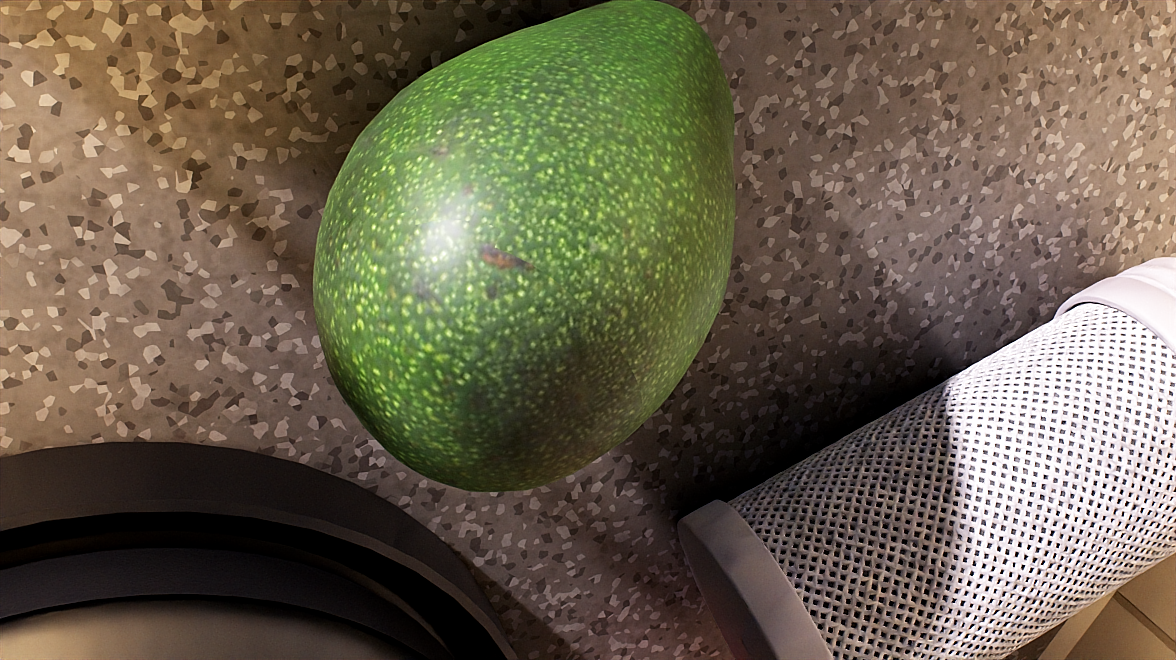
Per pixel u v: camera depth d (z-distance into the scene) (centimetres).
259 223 22.7
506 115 17.3
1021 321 31.2
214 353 23.6
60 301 22.0
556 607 29.8
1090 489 26.1
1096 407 26.6
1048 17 27.1
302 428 25.0
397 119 18.3
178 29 20.6
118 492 22.0
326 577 24.1
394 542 24.7
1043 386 27.2
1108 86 28.7
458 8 22.2
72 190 21.2
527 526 28.3
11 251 21.3
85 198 21.3
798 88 25.6
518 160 16.9
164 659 19.8
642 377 17.8
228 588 22.1
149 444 23.6
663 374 18.2
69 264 21.8
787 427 29.9
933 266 29.2
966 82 27.1
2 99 20.1
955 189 28.4
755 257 27.2
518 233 16.5
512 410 16.9
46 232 21.4
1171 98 29.6
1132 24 28.1
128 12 20.2
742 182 26.2
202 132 21.6
